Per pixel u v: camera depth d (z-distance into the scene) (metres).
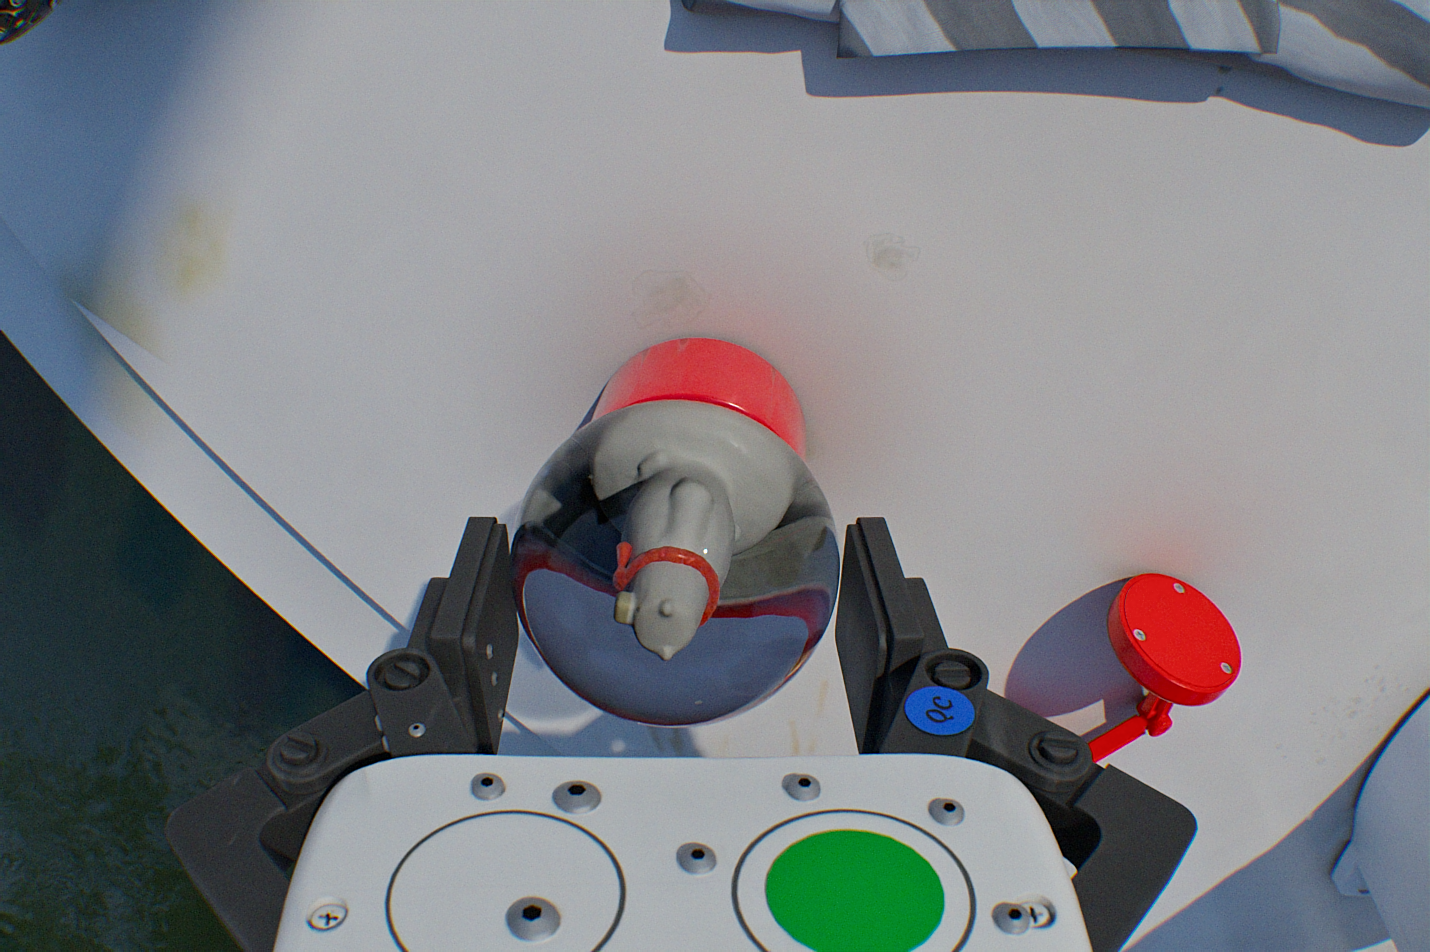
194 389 0.247
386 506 0.262
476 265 0.224
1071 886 0.105
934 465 0.243
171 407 0.250
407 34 0.196
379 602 0.280
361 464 0.255
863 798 0.116
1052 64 0.190
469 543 0.173
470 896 0.098
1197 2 0.164
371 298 0.230
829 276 0.220
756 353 0.231
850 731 0.292
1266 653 0.269
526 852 0.105
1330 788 0.302
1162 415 0.231
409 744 0.131
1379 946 0.371
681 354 0.220
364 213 0.219
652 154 0.208
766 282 0.222
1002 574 0.259
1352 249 0.202
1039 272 0.215
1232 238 0.206
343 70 0.200
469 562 0.168
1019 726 0.145
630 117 0.204
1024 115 0.197
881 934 0.095
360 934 0.092
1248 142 0.193
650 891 0.100
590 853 0.105
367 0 0.191
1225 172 0.198
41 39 0.193
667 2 0.190
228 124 0.207
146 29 0.193
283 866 0.128
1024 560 0.256
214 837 0.119
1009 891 0.101
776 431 0.206
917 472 0.245
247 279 0.229
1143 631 0.234
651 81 0.200
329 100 0.204
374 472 0.256
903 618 0.157
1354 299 0.209
